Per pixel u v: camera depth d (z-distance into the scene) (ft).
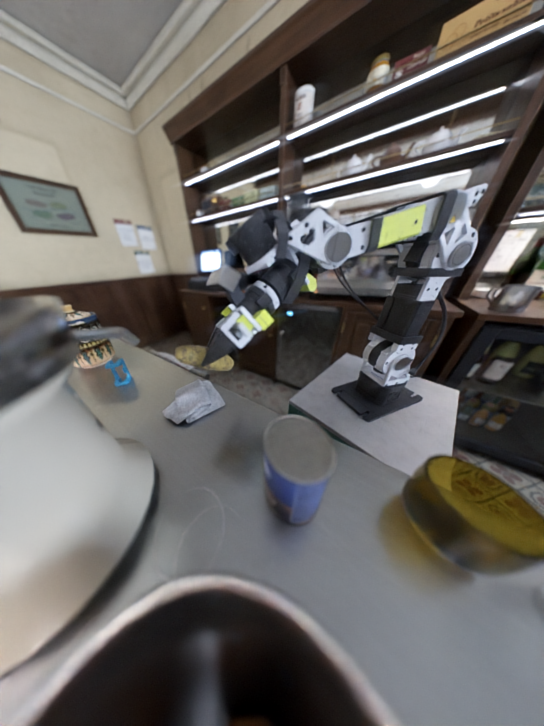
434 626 0.472
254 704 0.363
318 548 0.609
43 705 0.268
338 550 0.603
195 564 0.591
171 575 0.573
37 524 0.421
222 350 0.745
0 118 4.469
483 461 3.346
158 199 7.500
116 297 7.490
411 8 2.588
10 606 0.425
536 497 2.830
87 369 1.789
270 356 5.375
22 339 0.333
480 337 2.648
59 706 0.283
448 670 0.422
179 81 5.068
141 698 0.352
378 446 1.188
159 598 0.343
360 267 3.752
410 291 1.096
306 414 1.506
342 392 1.631
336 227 0.749
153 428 1.096
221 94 3.904
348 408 1.496
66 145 5.438
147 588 0.552
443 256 0.915
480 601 0.502
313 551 0.604
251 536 0.644
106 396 1.394
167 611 0.358
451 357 2.985
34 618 0.436
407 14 2.651
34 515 0.414
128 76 5.608
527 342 2.416
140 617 0.335
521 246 3.051
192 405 1.143
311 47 2.999
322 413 1.462
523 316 2.328
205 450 0.950
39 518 0.422
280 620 0.339
